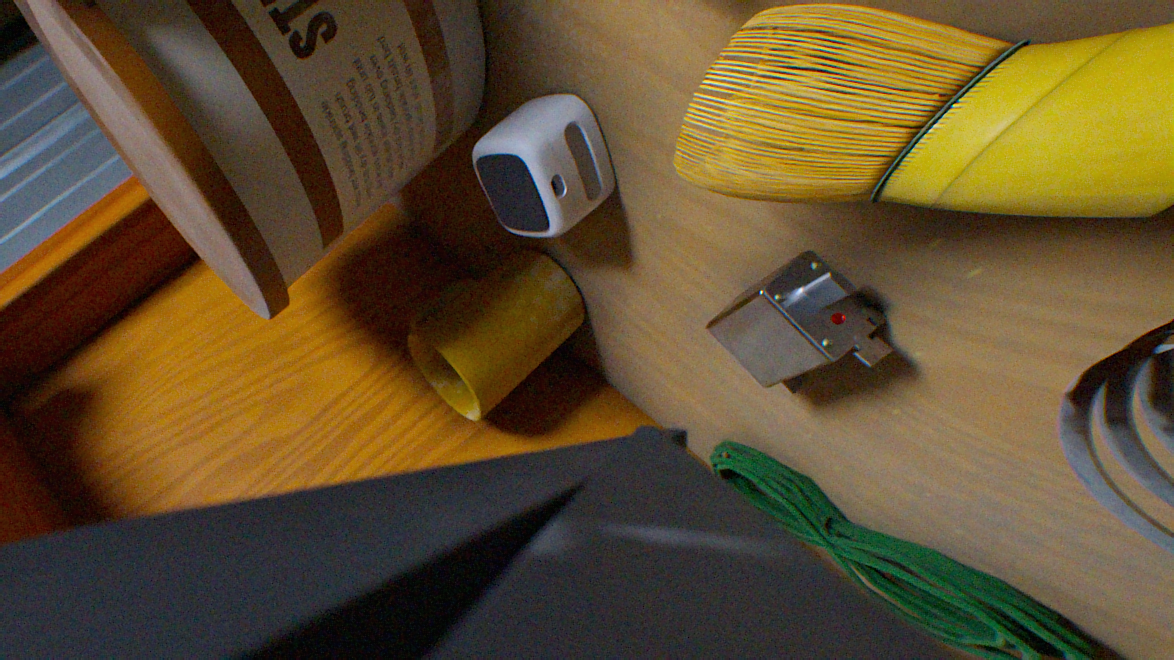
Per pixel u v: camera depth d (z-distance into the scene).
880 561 0.367
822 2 0.232
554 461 0.054
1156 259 0.229
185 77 0.297
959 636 0.369
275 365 0.591
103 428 0.600
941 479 0.324
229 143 0.311
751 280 0.327
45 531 0.503
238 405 0.582
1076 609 0.337
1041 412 0.274
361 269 0.613
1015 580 0.343
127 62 0.284
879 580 0.389
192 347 0.616
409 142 0.374
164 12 0.295
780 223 0.291
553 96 0.347
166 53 0.295
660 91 0.295
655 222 0.354
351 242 0.628
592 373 0.529
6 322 0.572
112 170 1.023
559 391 0.529
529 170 0.339
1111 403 0.213
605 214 0.384
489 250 0.533
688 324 0.391
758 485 0.441
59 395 0.624
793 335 0.288
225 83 0.303
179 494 0.559
